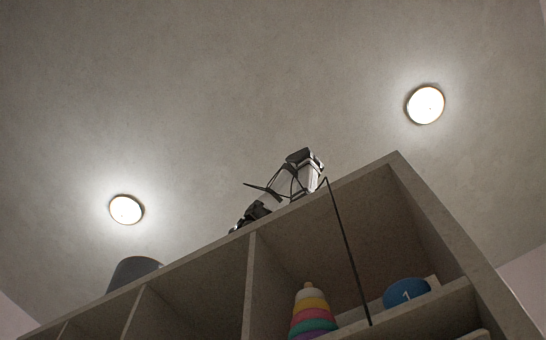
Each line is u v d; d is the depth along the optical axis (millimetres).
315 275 852
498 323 326
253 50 2457
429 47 2467
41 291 3684
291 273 846
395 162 683
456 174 3040
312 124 2765
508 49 2463
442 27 2389
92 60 2428
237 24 2359
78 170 2898
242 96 2631
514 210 3278
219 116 2706
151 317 809
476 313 420
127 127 2718
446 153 2928
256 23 2361
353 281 868
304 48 2461
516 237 3468
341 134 2816
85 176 2931
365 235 793
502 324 322
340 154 2907
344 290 884
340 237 793
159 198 3072
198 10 2297
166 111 2666
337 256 823
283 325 659
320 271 846
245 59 2489
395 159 692
